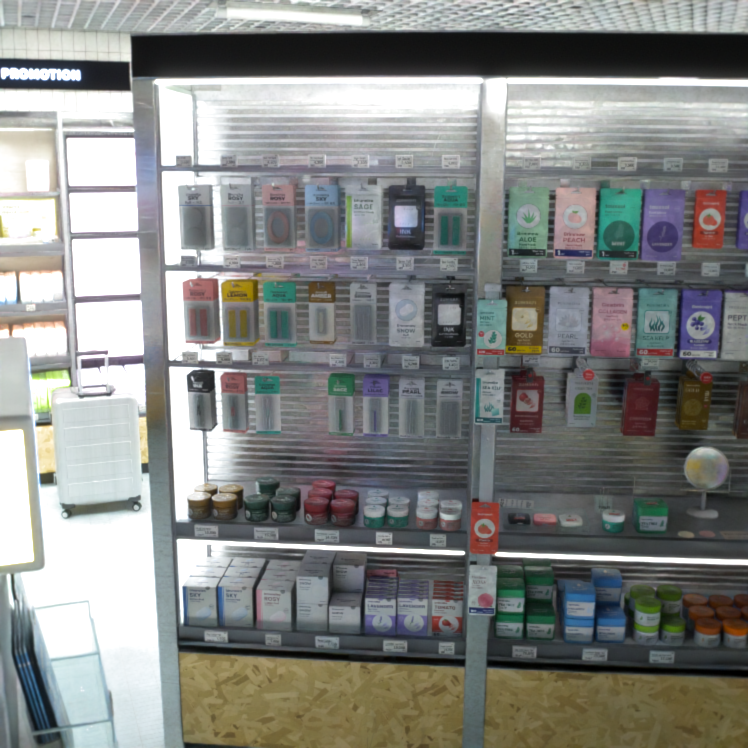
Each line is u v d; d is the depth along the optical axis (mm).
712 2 4004
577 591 2709
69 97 4959
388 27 4872
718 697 2696
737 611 2791
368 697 2792
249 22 4713
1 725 851
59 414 4714
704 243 2484
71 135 5349
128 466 4894
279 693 2816
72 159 5383
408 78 2410
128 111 5082
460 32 2366
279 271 2540
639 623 2711
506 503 2909
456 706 2774
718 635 2698
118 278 5617
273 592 2775
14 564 782
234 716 2847
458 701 2769
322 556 2910
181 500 2850
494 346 2515
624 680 2709
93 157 5423
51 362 5222
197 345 2989
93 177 5447
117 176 5494
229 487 2857
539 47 2357
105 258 5566
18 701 1083
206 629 2808
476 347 2520
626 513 2829
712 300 2524
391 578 2886
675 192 2467
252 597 2799
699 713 2712
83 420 4761
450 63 2385
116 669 3397
